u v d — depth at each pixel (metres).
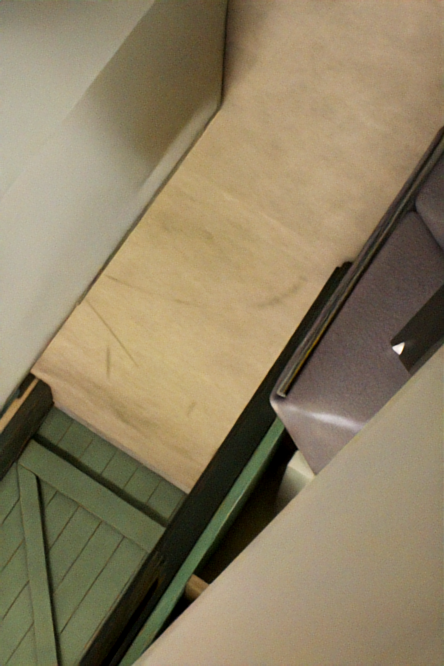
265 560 0.088
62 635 5.364
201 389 4.130
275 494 2.443
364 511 0.079
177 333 3.790
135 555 5.484
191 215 2.975
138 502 5.573
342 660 0.067
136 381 4.549
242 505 2.353
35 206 1.815
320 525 0.084
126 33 1.780
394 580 0.068
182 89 2.150
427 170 1.453
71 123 1.764
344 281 1.411
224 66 2.305
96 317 4.176
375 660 0.063
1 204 1.693
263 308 3.191
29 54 1.776
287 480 2.184
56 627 5.378
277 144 2.429
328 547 0.080
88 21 1.793
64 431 5.708
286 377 1.367
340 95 2.149
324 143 2.317
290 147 2.408
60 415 5.738
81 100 1.751
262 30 2.129
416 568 0.067
